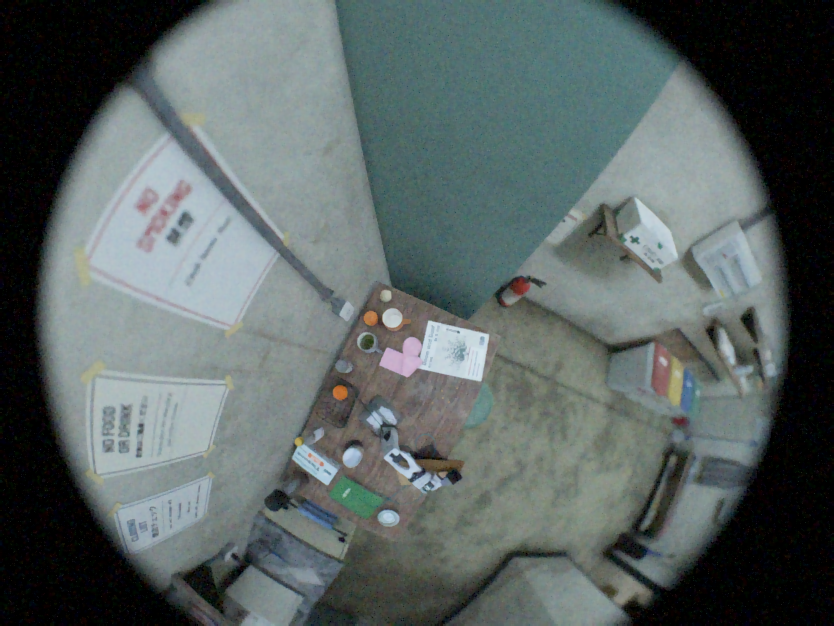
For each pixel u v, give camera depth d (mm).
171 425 187
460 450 1390
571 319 1605
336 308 681
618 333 1341
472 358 870
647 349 1095
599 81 95
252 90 124
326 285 583
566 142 212
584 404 1449
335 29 124
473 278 767
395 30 130
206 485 266
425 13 96
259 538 485
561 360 1565
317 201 385
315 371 740
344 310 685
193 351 229
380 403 811
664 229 448
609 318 1270
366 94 263
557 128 200
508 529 1153
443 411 817
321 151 311
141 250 107
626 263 799
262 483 553
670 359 986
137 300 118
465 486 1303
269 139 203
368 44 159
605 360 1551
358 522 664
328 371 867
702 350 692
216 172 150
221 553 258
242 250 268
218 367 293
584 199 685
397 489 720
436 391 839
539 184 315
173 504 152
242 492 426
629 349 1328
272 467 611
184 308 196
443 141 325
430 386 845
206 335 251
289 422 661
